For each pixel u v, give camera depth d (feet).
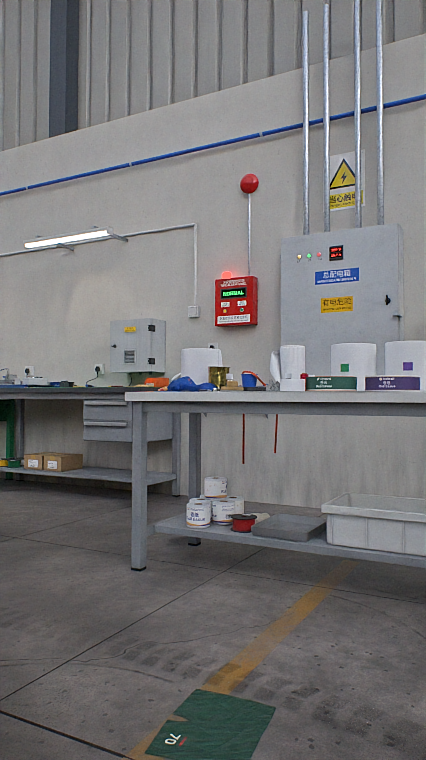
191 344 15.153
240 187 14.508
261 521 8.562
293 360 8.830
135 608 6.989
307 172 13.489
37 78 19.065
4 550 9.613
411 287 12.594
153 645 5.950
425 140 12.575
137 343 15.084
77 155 17.258
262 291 14.255
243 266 14.527
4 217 18.617
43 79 18.804
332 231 13.476
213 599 7.308
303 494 13.564
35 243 15.907
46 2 18.869
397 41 12.940
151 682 5.179
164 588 7.723
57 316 17.389
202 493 14.830
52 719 4.583
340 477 13.167
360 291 12.478
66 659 5.628
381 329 12.237
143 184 16.078
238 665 5.509
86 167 17.075
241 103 14.729
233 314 14.273
